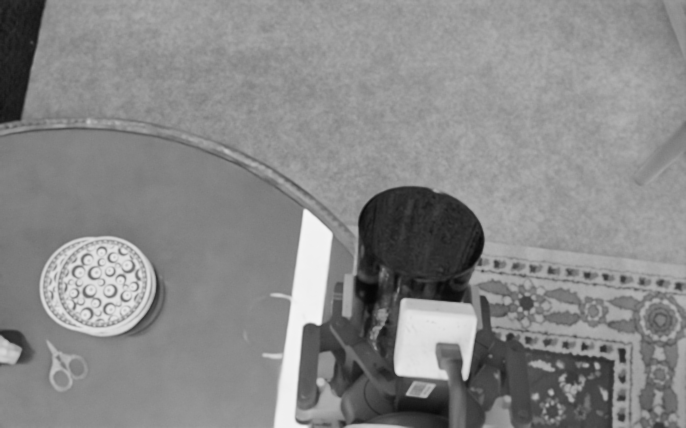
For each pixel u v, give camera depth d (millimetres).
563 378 1524
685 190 1629
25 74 1671
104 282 846
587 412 1507
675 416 1505
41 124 949
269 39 1721
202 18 1735
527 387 472
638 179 1619
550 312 1557
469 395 467
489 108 1678
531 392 1517
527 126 1667
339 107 1679
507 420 464
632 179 1635
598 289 1569
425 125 1668
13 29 1596
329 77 1697
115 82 1696
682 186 1631
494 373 1527
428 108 1678
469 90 1688
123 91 1691
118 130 949
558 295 1566
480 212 1618
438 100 1683
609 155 1649
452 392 353
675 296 1564
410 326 393
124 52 1714
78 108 1681
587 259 1584
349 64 1705
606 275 1576
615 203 1622
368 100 1683
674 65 1702
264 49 1715
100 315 837
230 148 941
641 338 1543
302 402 454
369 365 470
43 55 1713
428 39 1720
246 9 1740
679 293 1566
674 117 1671
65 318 845
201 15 1737
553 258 1585
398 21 1731
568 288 1569
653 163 1567
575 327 1549
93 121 948
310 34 1724
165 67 1705
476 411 459
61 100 1686
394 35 1723
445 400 426
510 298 1565
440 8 1739
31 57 1694
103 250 855
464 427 351
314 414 463
